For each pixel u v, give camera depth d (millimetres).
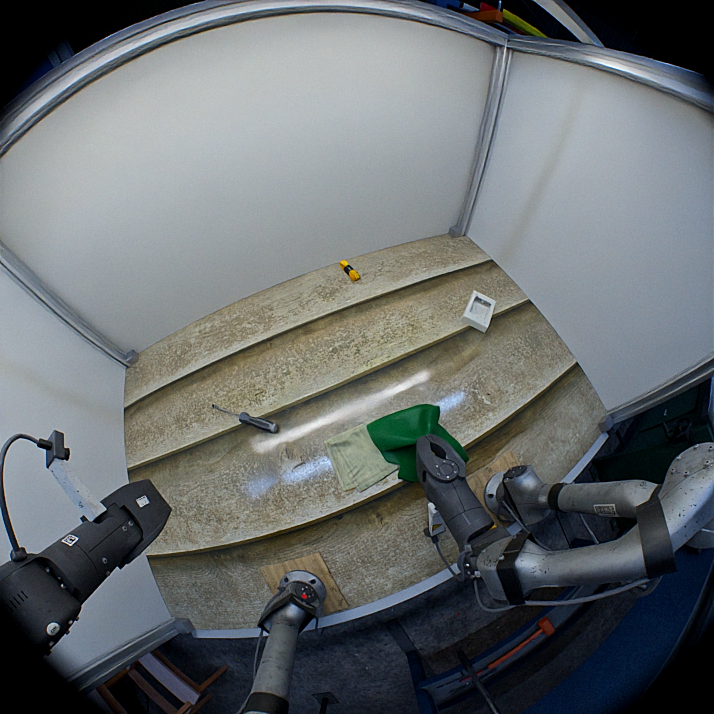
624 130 162
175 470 486
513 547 182
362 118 408
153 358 647
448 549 412
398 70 303
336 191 574
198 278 592
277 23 138
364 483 483
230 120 297
